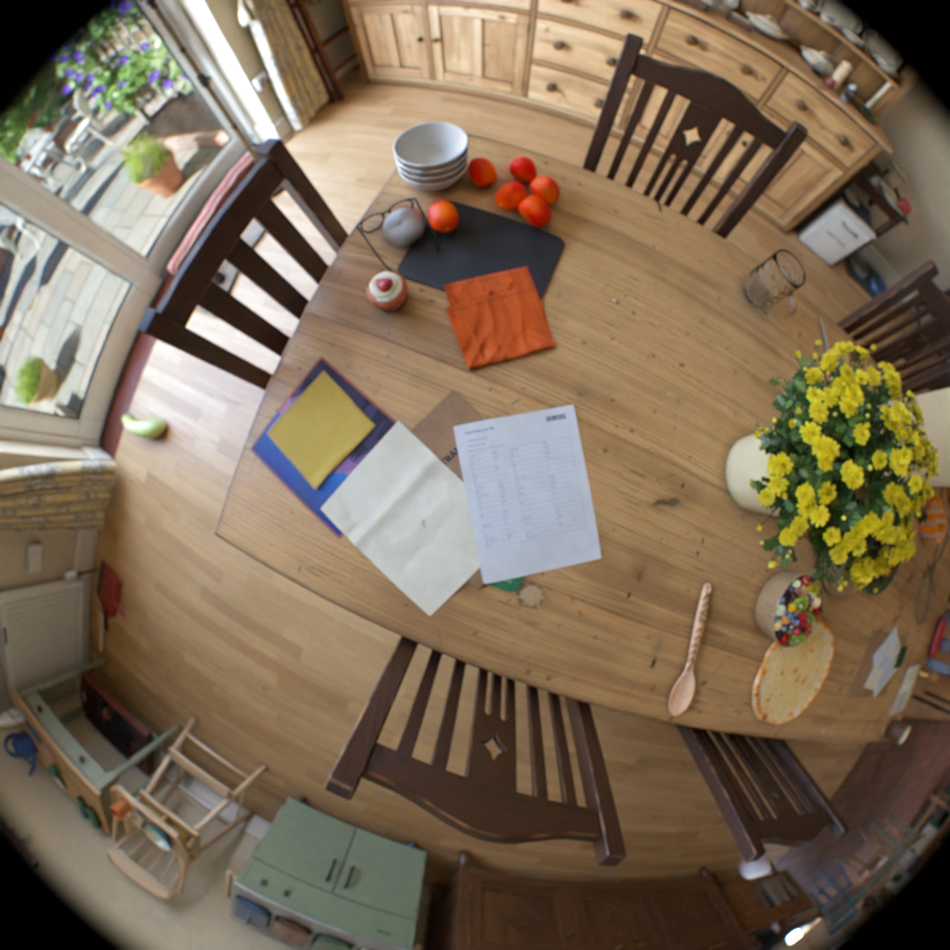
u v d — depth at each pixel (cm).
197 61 76.0
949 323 42.2
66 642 117.2
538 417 69.1
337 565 68.6
